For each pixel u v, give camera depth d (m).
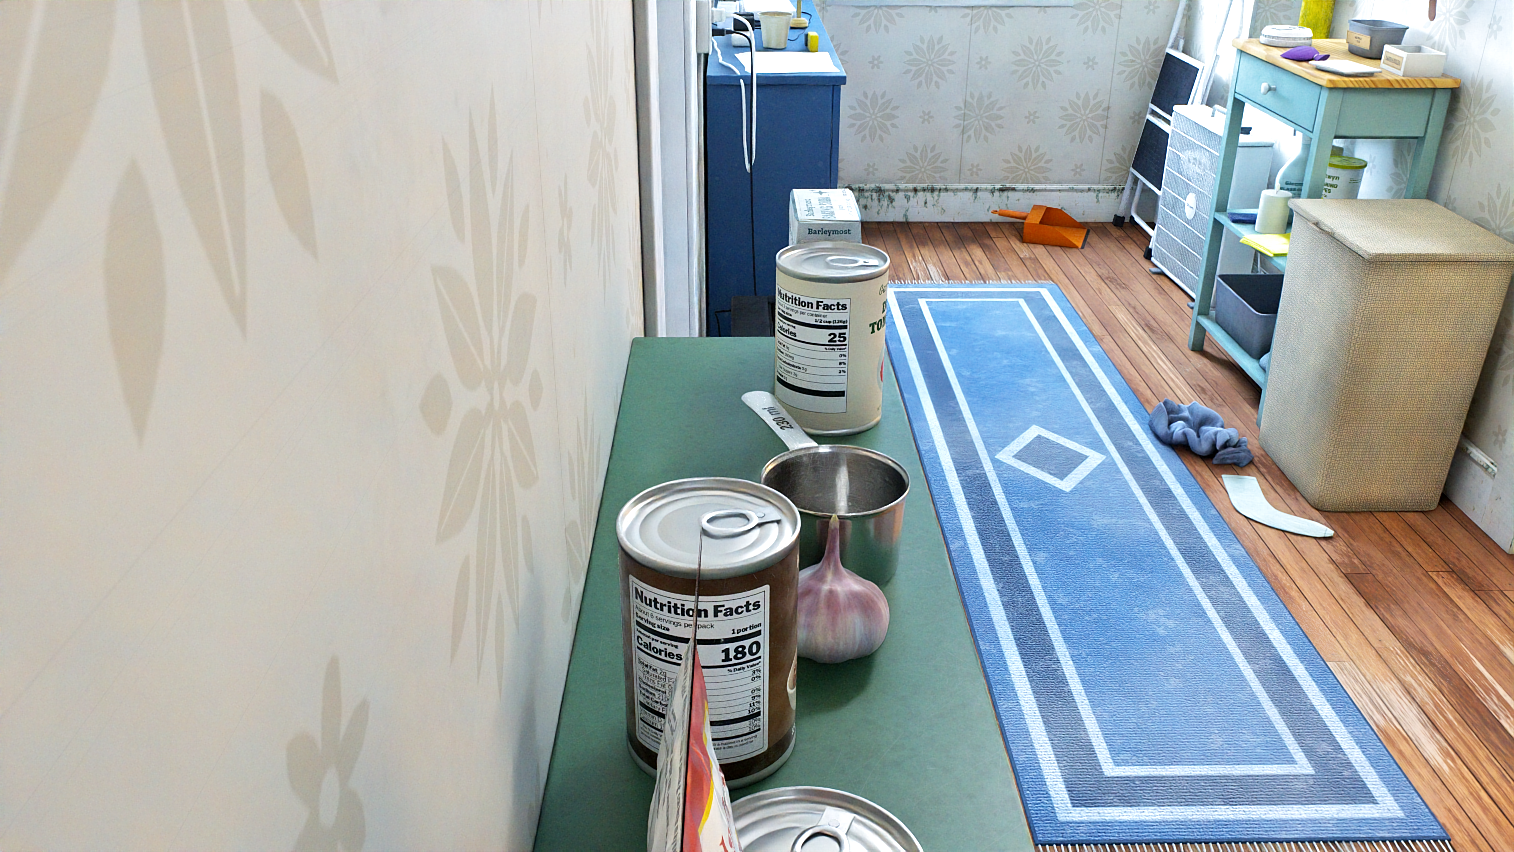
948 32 4.474
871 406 0.836
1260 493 2.809
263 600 0.214
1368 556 2.582
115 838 0.163
